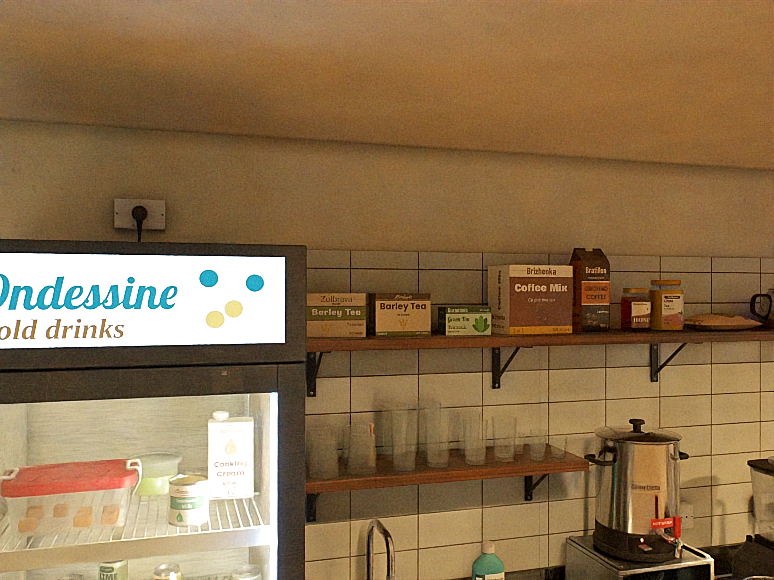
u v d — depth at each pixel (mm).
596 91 1423
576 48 1171
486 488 2035
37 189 1695
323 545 1895
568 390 2114
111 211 1744
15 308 1096
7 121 1676
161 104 1527
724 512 2284
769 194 2346
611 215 2167
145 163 1767
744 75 1318
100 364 1133
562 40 1134
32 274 1103
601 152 2049
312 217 1892
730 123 1695
